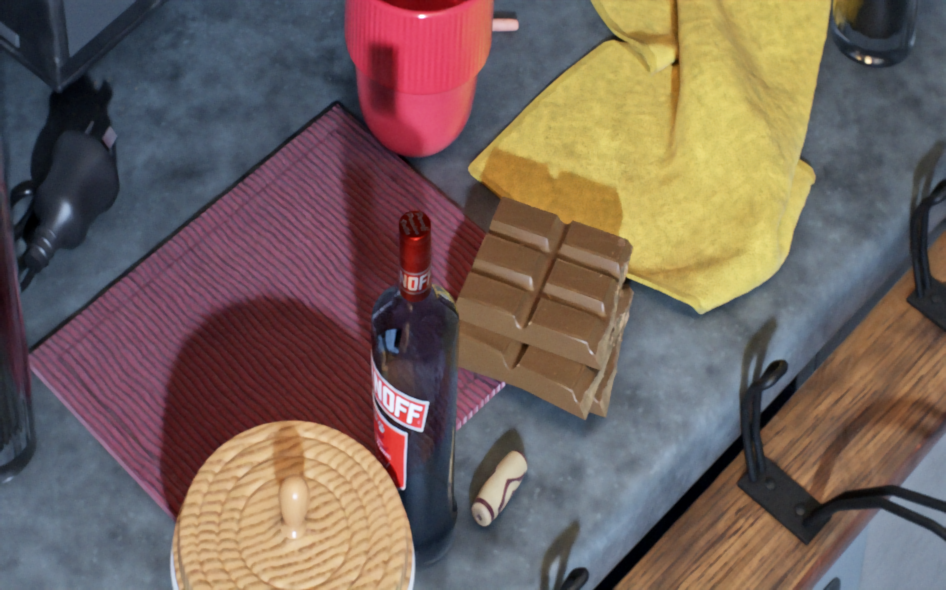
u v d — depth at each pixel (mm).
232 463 1030
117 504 1108
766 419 1223
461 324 1150
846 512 1165
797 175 1243
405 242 993
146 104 1277
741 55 1276
